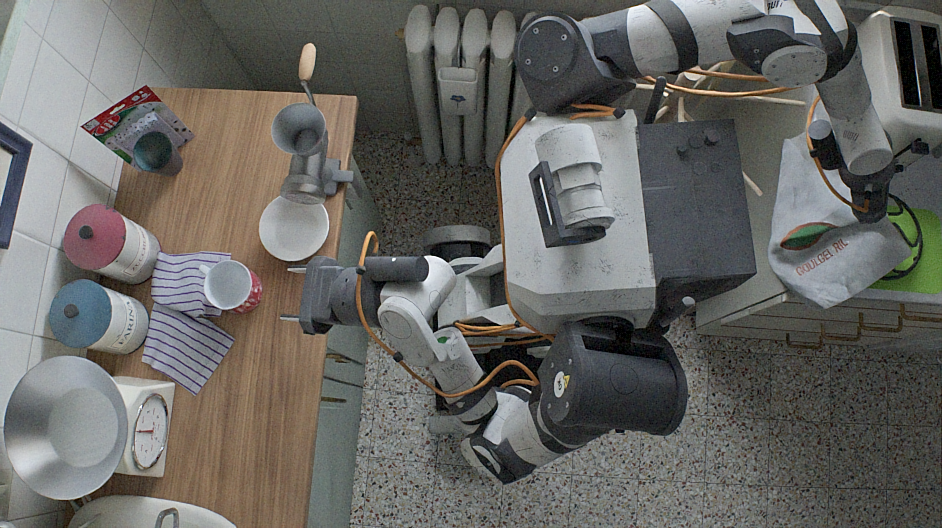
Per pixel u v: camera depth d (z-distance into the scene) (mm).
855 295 1206
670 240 798
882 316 1459
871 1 1283
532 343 1739
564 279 805
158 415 1110
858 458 1968
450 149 1920
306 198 1125
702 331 1909
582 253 809
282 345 1192
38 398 955
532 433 900
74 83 1083
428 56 1443
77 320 1038
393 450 2001
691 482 1966
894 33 1113
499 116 1681
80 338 1037
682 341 2057
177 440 1157
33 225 1012
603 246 807
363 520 1957
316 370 1181
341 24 1595
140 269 1166
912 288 1203
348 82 1893
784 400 2012
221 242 1234
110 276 1136
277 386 1176
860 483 1951
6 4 653
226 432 1160
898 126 1089
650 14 805
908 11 1124
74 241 1069
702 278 796
